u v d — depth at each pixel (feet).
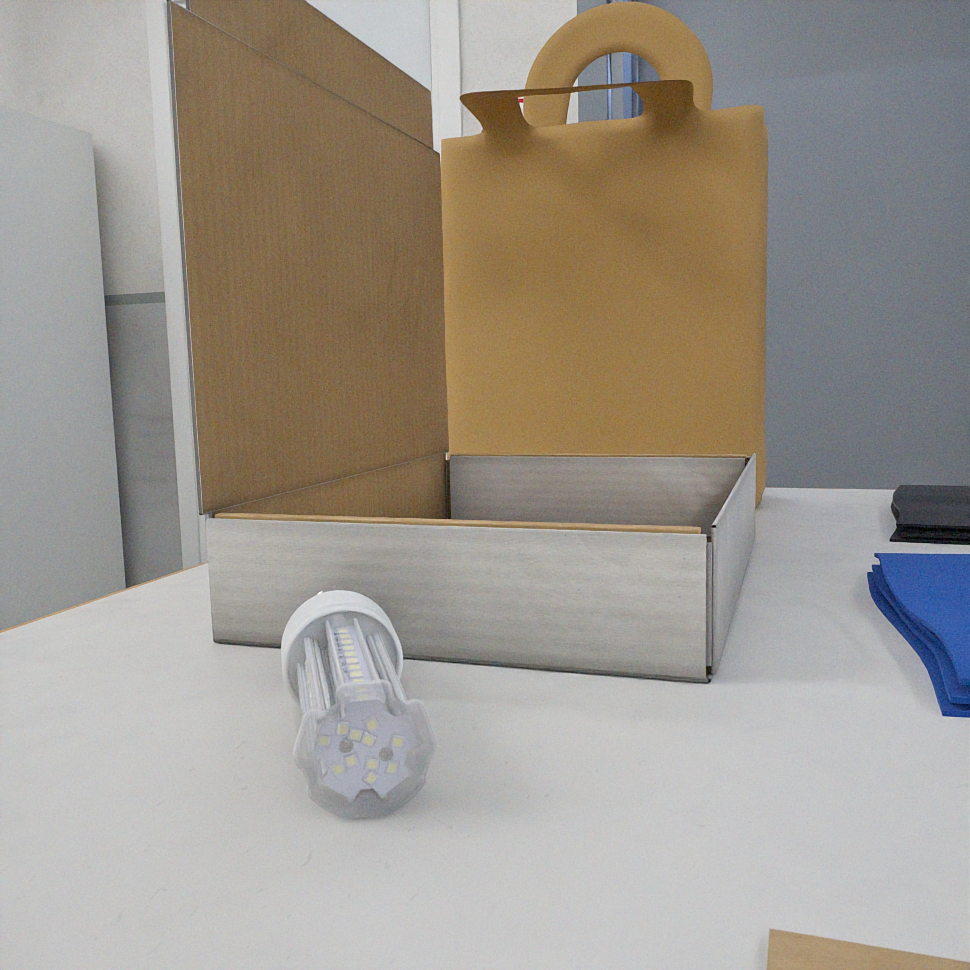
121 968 0.715
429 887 0.816
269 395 1.732
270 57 1.718
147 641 1.600
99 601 1.897
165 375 8.829
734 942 0.728
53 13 8.727
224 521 1.535
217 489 1.582
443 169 2.971
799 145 7.246
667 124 2.709
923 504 2.581
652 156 2.760
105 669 1.452
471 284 2.983
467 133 7.599
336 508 1.986
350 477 2.047
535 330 2.952
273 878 0.837
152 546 9.126
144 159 8.608
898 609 1.580
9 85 8.989
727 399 2.766
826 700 1.242
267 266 1.719
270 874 0.844
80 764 1.096
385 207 2.191
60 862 0.874
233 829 0.930
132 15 8.460
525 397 2.979
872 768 1.032
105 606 1.854
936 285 7.062
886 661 1.396
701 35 7.375
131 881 0.838
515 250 2.923
